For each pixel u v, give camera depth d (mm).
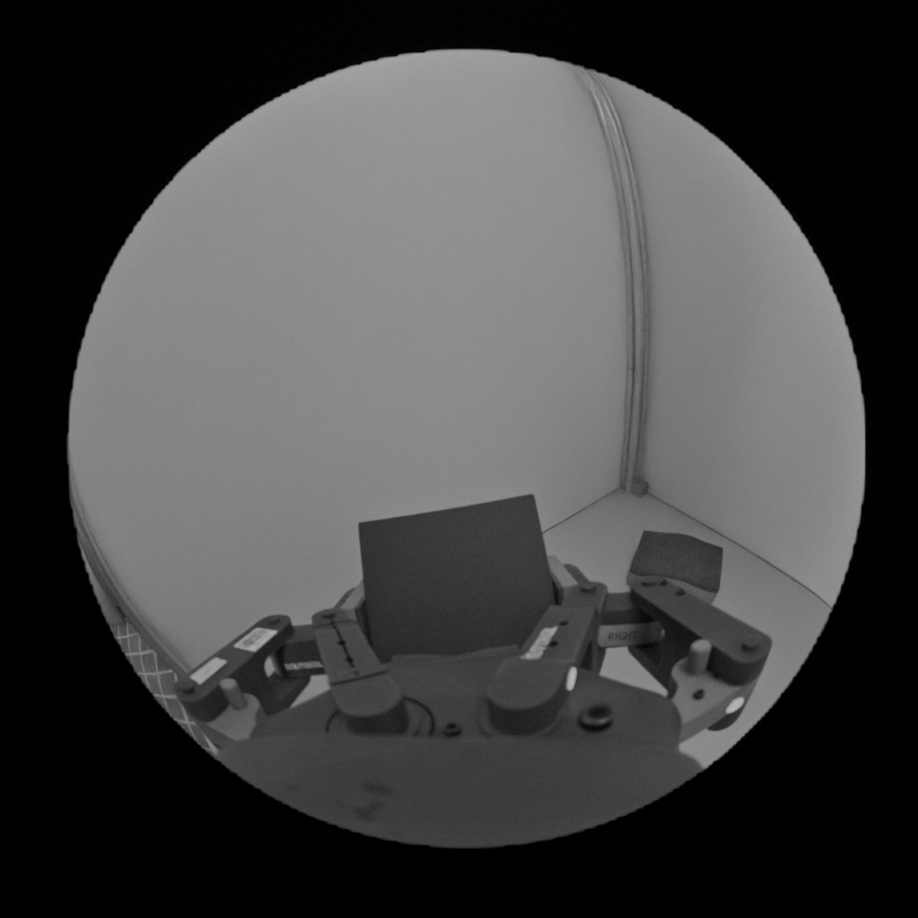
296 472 256
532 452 372
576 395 377
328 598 309
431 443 308
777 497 280
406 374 275
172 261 152
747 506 321
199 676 55
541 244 290
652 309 361
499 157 237
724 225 232
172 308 166
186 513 216
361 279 231
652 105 186
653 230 311
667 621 75
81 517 132
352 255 220
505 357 315
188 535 221
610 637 94
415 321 263
